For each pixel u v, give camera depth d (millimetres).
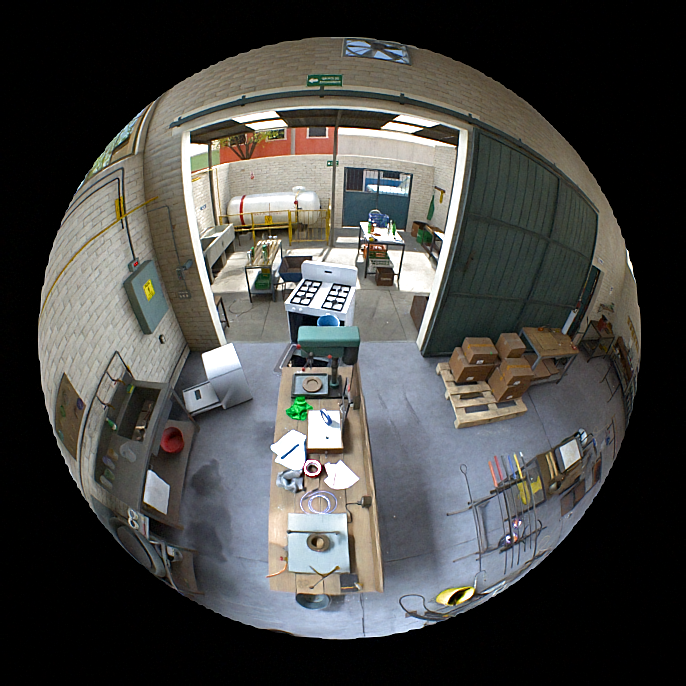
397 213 7777
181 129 1532
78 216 855
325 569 1080
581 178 1543
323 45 898
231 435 2702
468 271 2836
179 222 2324
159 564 771
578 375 3450
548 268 2745
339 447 1740
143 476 1403
